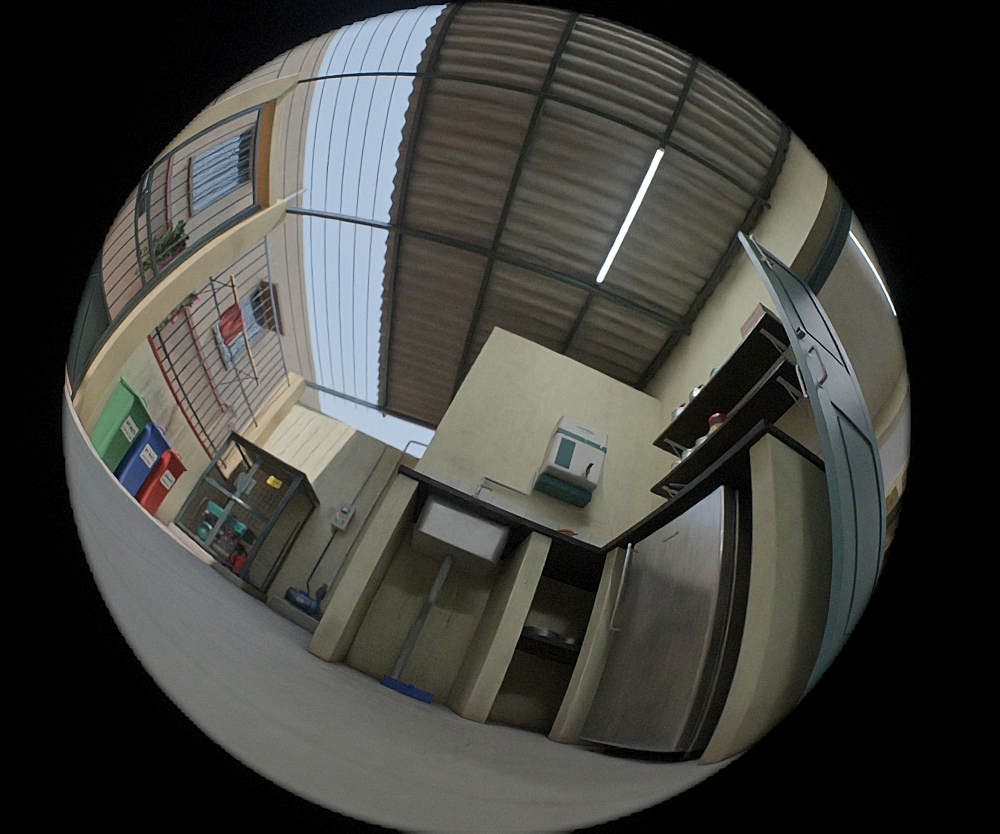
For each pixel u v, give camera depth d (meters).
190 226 3.666
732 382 1.705
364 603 1.447
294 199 5.704
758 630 0.525
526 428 2.493
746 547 0.840
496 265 2.955
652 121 1.709
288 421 4.346
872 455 0.708
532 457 2.378
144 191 1.036
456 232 2.783
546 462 2.185
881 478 0.650
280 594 3.225
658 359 3.161
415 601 1.747
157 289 1.749
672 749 0.498
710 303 2.567
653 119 1.704
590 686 1.112
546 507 2.203
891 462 2.522
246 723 0.167
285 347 7.995
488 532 1.603
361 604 1.377
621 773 0.413
